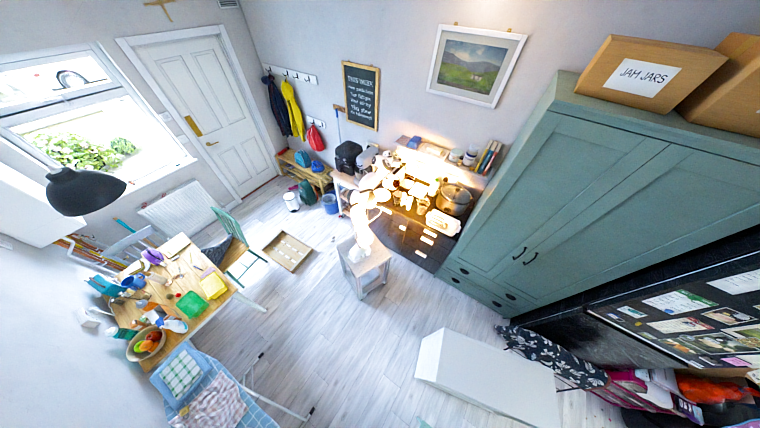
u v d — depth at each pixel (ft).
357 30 5.235
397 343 6.566
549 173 3.301
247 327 6.748
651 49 2.176
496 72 4.183
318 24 5.720
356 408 5.508
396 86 5.657
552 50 3.534
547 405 3.799
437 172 6.773
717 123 2.170
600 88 2.607
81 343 3.565
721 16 2.449
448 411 5.497
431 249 6.705
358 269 5.690
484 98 4.621
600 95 2.645
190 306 4.675
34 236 4.522
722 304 2.700
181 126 6.987
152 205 7.083
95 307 4.223
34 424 2.260
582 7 3.045
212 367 3.841
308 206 10.398
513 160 3.479
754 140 2.047
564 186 3.293
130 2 4.957
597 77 2.567
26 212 4.286
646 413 5.027
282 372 5.988
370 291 7.661
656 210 2.785
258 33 7.207
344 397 5.656
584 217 3.393
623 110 2.445
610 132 2.547
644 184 2.670
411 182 7.099
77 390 2.900
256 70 8.211
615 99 2.579
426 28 4.385
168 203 7.485
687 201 2.538
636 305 3.468
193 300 4.765
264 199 10.658
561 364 4.723
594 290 4.283
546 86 3.894
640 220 2.972
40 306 3.529
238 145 9.258
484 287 6.460
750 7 2.305
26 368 2.639
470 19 3.886
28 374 2.603
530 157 3.292
